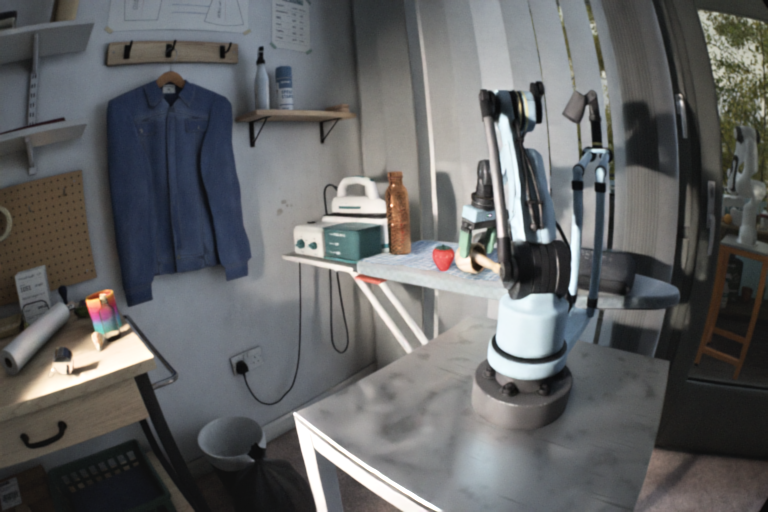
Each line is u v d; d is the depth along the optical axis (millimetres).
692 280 884
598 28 792
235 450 1271
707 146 740
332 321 1762
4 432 338
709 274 820
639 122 808
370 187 1357
